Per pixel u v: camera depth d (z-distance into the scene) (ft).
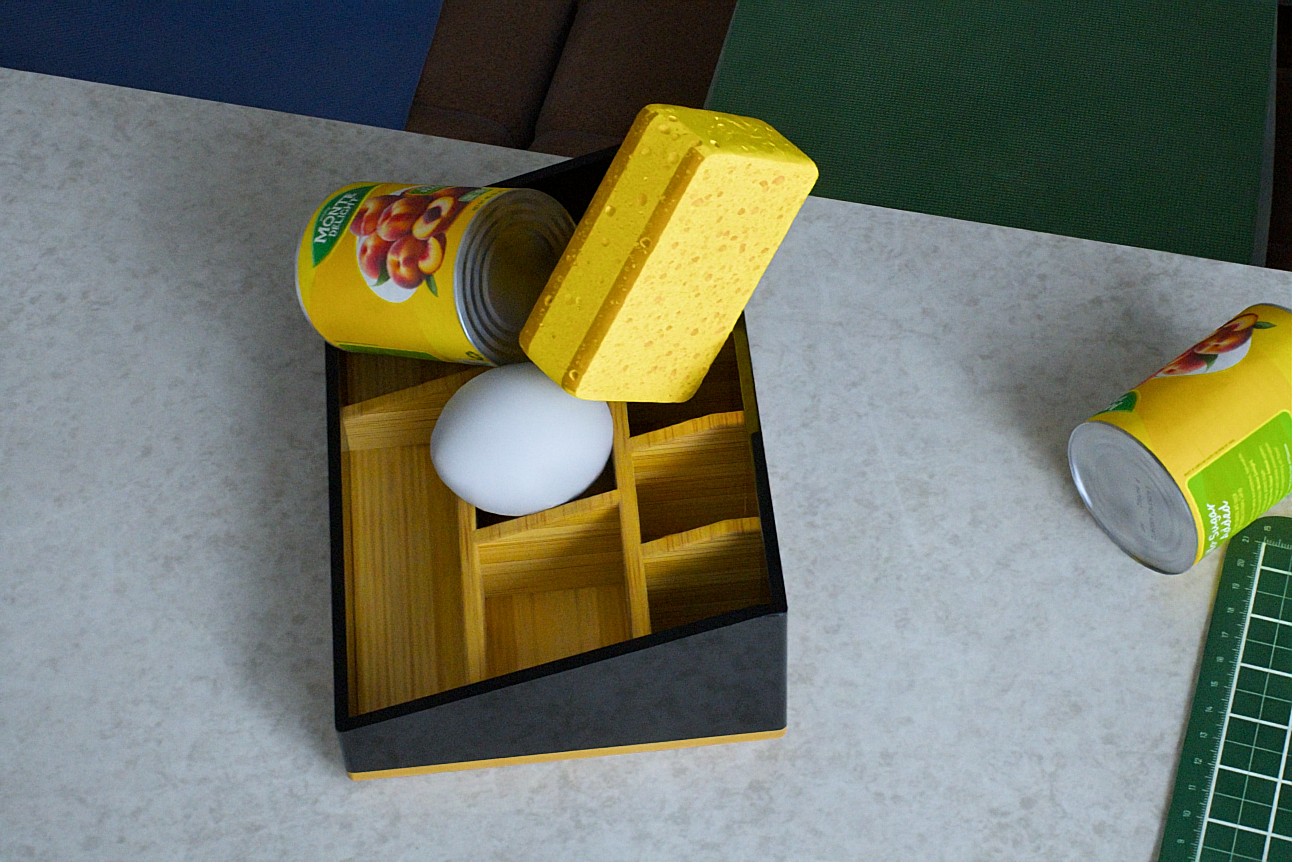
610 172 3.613
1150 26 6.423
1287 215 6.535
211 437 4.114
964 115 6.259
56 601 3.938
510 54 6.919
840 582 3.935
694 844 3.682
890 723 3.791
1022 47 6.388
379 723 3.611
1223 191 6.104
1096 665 3.843
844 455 4.073
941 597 3.917
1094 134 6.216
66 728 3.809
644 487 3.841
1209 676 3.820
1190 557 3.822
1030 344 4.196
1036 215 6.070
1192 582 3.925
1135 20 6.436
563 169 4.070
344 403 4.033
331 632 3.898
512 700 3.602
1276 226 6.526
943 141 6.211
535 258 3.839
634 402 4.016
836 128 6.241
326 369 3.997
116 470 4.079
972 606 3.907
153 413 4.143
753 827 3.696
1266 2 6.465
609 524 3.766
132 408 4.150
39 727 3.810
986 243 4.322
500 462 3.682
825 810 3.710
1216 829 3.673
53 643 3.895
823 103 6.289
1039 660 3.850
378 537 3.940
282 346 4.219
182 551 3.988
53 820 3.721
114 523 4.020
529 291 3.835
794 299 4.259
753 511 3.721
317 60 6.896
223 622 3.912
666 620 3.786
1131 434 3.782
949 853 3.667
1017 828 3.688
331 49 6.917
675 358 3.755
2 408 4.154
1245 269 4.280
